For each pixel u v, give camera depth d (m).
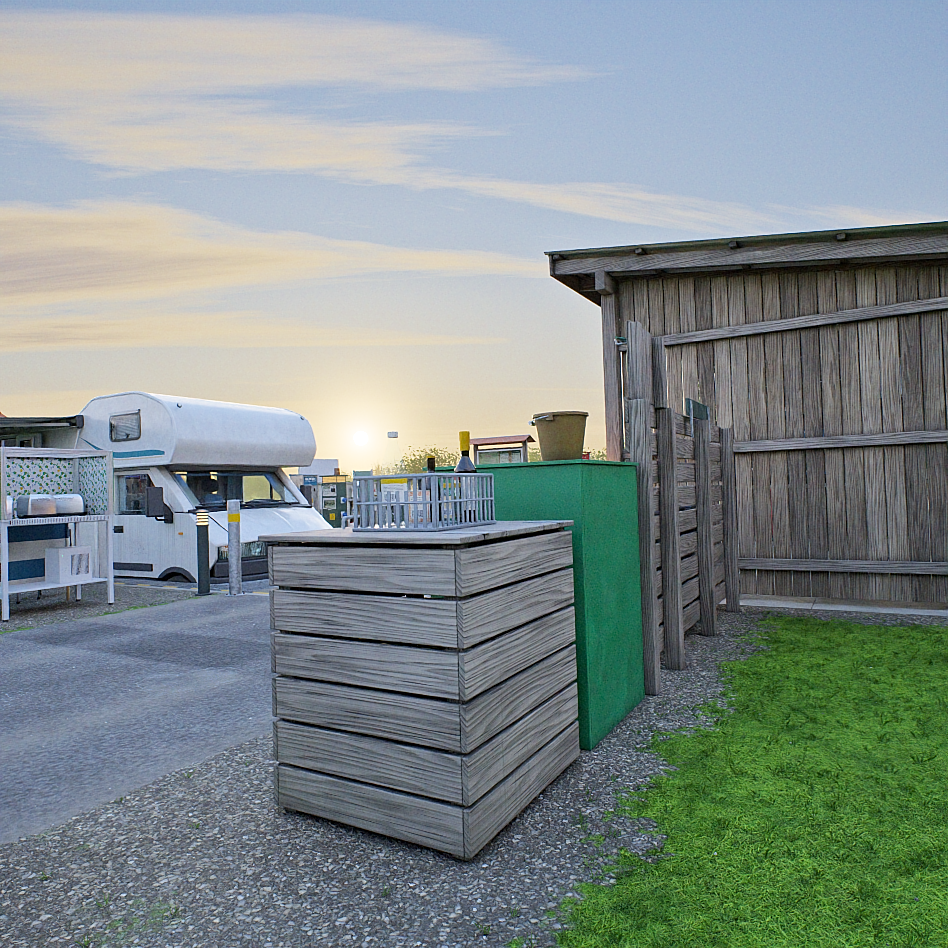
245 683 3.460
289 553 2.021
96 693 3.366
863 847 1.745
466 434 2.278
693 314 5.531
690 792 2.085
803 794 2.048
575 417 2.539
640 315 5.747
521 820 1.944
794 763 2.273
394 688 1.829
